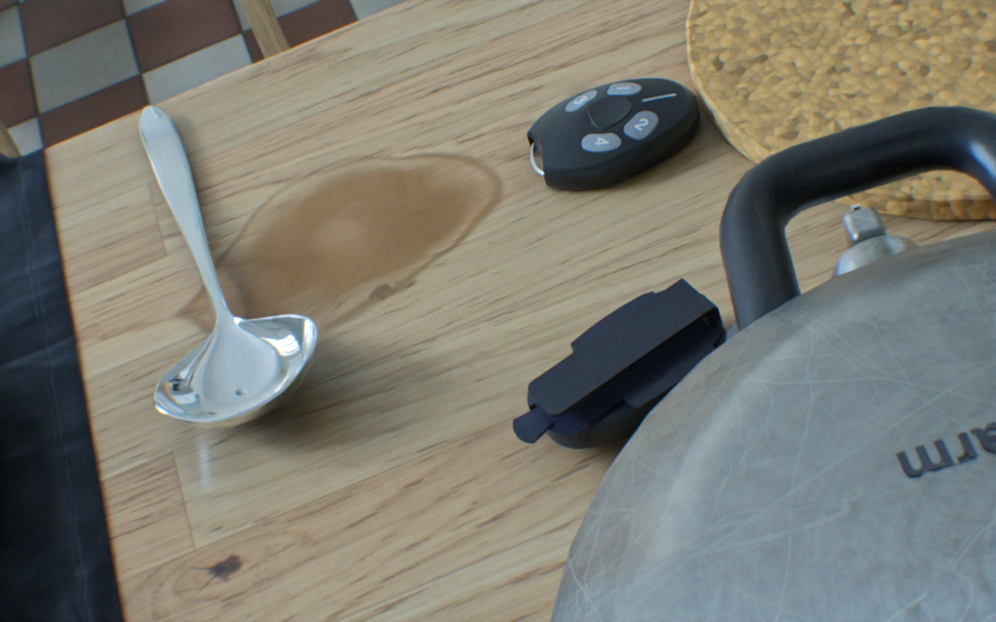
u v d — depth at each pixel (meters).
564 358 0.454
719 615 0.300
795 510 0.310
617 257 0.503
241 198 0.568
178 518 0.477
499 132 0.557
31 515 0.491
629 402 0.445
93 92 2.270
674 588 0.308
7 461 0.509
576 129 0.528
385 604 0.438
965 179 0.474
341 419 0.487
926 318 0.334
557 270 0.506
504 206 0.531
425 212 0.538
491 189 0.538
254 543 0.463
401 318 0.509
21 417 0.521
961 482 0.304
